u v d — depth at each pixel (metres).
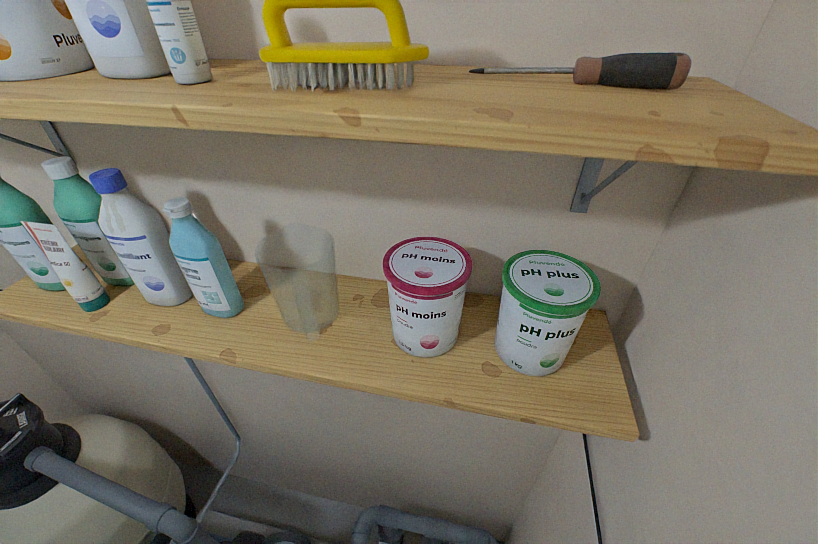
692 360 0.431
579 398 0.513
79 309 0.655
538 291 0.469
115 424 1.219
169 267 0.618
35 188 0.774
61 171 0.572
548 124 0.268
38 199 0.794
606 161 0.498
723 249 0.402
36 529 0.961
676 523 0.417
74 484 0.905
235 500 1.622
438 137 0.288
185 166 0.653
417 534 1.521
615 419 0.487
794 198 0.315
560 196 0.542
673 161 0.262
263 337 0.603
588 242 0.579
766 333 0.327
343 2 0.319
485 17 0.427
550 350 0.499
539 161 0.517
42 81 0.413
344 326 0.622
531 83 0.378
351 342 0.595
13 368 1.312
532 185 0.541
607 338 0.599
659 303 0.526
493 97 0.331
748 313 0.352
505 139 0.278
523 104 0.312
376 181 0.591
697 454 0.399
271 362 0.564
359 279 0.720
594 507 0.613
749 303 0.353
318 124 0.302
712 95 0.343
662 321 0.511
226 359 0.572
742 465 0.333
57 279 0.675
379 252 0.682
